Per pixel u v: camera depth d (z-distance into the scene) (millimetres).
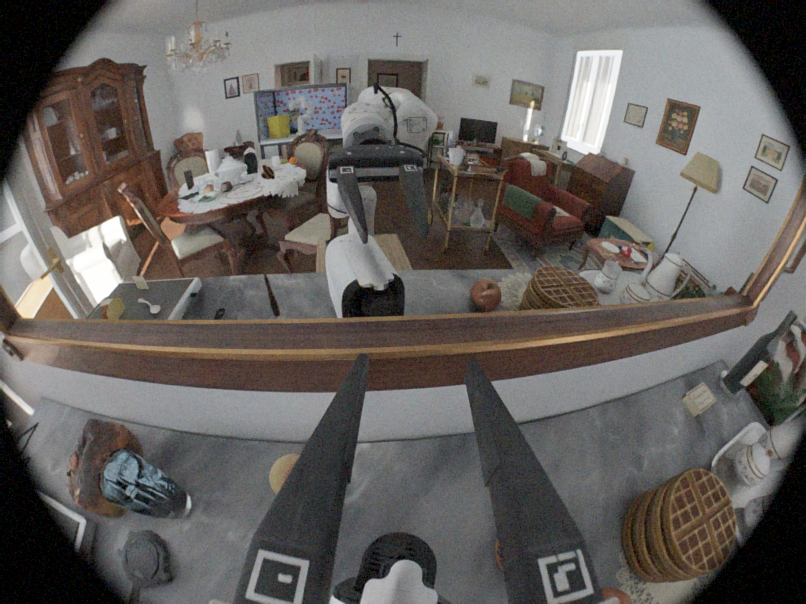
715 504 200
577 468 387
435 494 367
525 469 84
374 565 255
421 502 356
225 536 273
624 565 239
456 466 403
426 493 368
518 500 73
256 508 319
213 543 259
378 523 328
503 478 83
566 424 457
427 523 331
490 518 335
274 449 400
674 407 460
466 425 438
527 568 52
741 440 345
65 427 302
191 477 330
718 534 164
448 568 277
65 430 297
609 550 265
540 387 388
